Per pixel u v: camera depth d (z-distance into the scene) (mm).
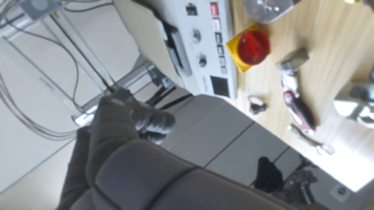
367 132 333
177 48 506
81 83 932
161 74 723
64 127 998
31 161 989
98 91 1004
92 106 747
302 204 427
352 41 264
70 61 853
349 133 364
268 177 1338
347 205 1324
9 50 517
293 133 502
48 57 797
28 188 1557
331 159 450
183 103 2135
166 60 580
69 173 67
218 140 1822
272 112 516
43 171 1557
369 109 260
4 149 883
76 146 84
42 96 861
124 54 982
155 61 682
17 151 922
